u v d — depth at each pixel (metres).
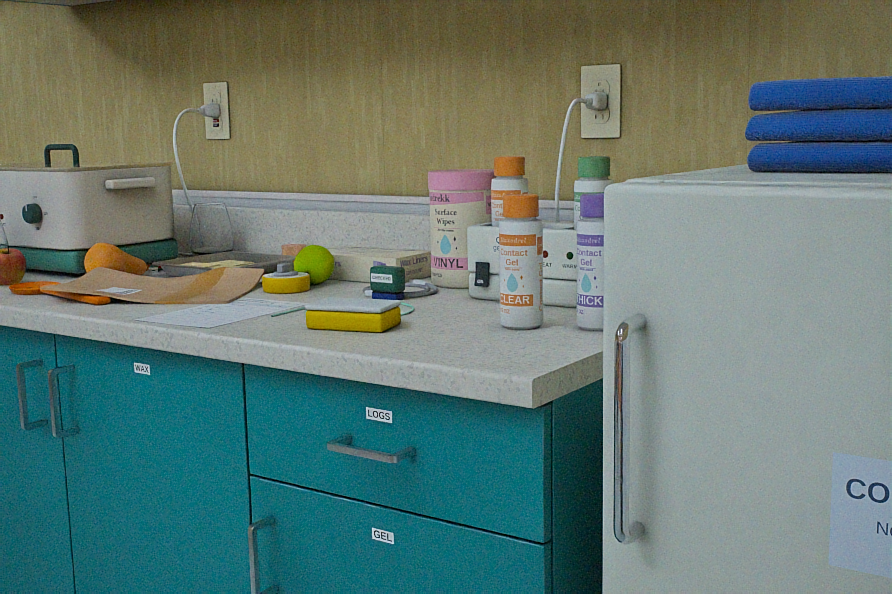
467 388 1.161
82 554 1.667
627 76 1.695
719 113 1.618
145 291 1.733
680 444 1.086
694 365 1.065
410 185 1.971
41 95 2.562
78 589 1.687
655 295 1.079
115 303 1.648
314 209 2.104
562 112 1.770
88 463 1.623
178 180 2.328
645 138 1.693
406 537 1.279
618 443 1.073
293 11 2.072
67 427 1.641
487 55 1.837
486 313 1.496
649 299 1.083
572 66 1.747
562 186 1.790
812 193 0.976
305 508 1.370
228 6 2.168
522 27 1.790
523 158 1.593
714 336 1.049
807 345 0.998
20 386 1.627
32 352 1.666
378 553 1.308
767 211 1.001
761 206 1.004
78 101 2.485
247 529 1.439
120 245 2.004
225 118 2.213
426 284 1.734
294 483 1.375
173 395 1.487
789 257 0.995
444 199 1.700
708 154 1.637
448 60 1.884
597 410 1.242
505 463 1.180
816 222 0.977
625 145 1.714
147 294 1.698
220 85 2.207
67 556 1.691
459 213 1.694
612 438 1.131
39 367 1.661
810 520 1.020
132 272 1.920
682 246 1.055
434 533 1.253
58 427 1.595
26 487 1.730
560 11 1.745
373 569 1.317
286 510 1.390
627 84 1.697
